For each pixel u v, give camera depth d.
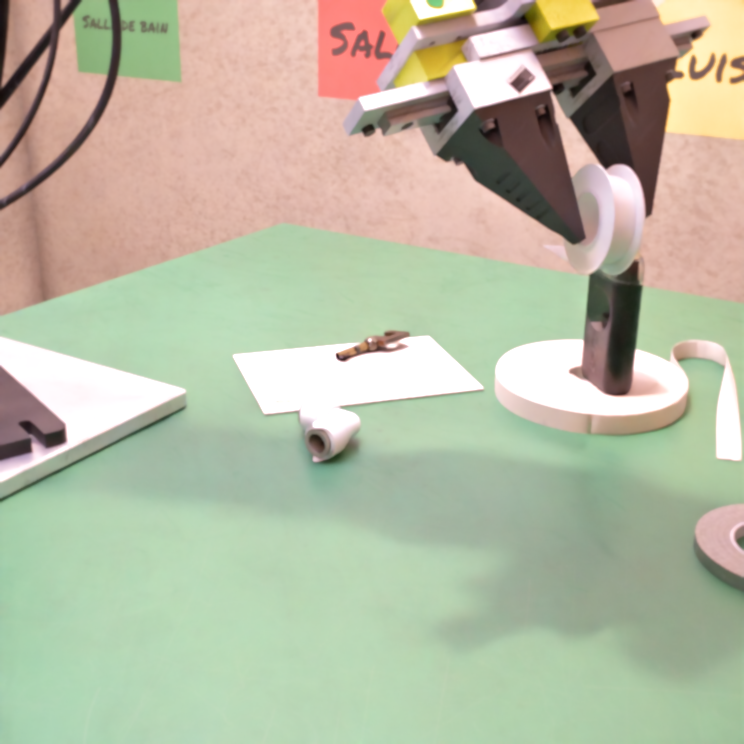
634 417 0.691
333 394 0.742
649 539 0.570
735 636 0.490
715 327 0.899
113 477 0.625
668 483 0.631
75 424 0.662
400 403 0.735
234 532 0.569
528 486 0.624
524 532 0.575
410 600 0.512
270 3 1.395
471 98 0.425
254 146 1.483
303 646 0.477
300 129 1.432
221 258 1.070
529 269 1.053
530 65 0.443
